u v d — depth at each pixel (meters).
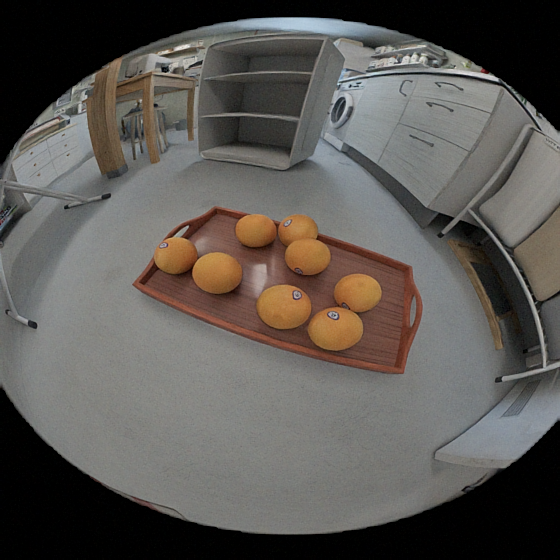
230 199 0.577
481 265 0.606
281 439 0.220
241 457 0.180
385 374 0.322
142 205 0.514
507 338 0.413
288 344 0.295
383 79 0.394
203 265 0.288
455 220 0.567
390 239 0.580
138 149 1.001
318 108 0.521
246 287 0.370
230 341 0.326
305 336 0.329
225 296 0.351
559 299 0.160
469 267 0.553
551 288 0.197
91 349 0.237
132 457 0.099
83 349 0.228
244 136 0.895
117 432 0.136
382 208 0.704
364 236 0.562
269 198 0.608
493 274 0.603
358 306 0.315
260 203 0.583
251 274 0.389
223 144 0.852
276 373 0.303
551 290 0.197
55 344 0.197
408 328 0.340
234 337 0.332
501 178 0.341
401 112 0.469
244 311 0.340
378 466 0.169
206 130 0.653
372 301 0.310
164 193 0.567
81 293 0.300
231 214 0.478
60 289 0.281
